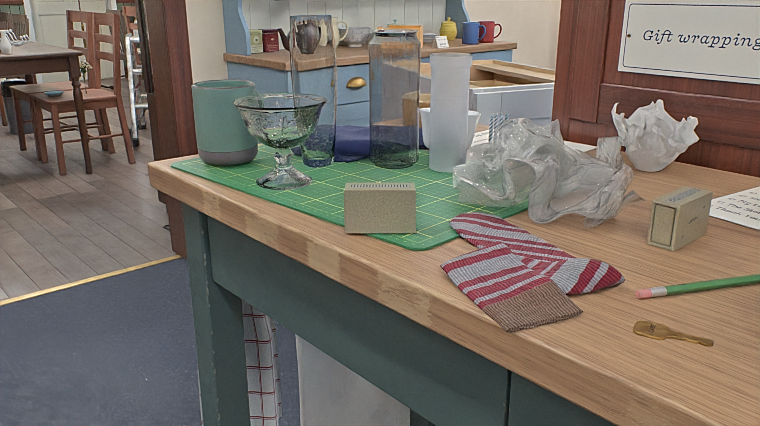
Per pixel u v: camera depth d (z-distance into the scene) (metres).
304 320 0.780
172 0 2.605
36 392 2.002
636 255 0.612
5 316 2.458
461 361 0.590
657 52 0.940
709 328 0.483
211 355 0.985
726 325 0.488
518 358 0.483
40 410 1.918
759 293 0.538
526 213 0.724
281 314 0.819
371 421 1.372
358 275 0.611
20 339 2.299
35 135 4.548
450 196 0.772
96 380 2.060
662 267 0.587
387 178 0.844
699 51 0.897
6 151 4.864
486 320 0.500
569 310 0.498
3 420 1.875
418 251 0.622
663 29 0.927
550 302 0.506
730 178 0.852
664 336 0.468
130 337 2.309
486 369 0.569
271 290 0.825
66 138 5.270
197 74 2.759
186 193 0.857
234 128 0.876
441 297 0.534
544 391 0.525
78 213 3.554
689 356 0.447
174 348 2.238
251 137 0.898
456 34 3.415
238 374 1.021
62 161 4.238
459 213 0.715
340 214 0.713
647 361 0.441
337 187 0.807
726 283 0.544
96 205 3.681
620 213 0.724
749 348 0.457
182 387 2.022
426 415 0.645
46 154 4.535
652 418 0.410
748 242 0.643
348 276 0.623
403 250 0.625
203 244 0.928
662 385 0.415
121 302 2.562
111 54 4.350
